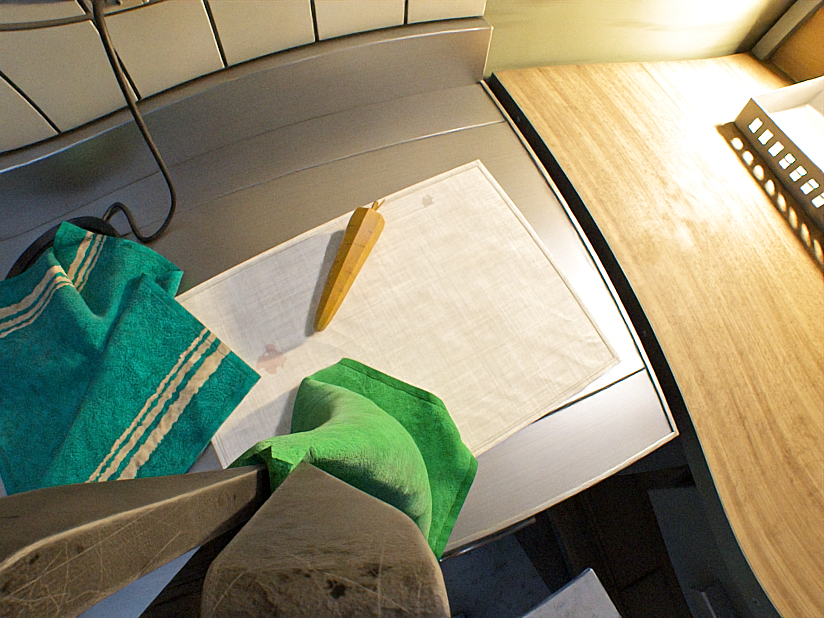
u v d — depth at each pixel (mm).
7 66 303
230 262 419
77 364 354
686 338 403
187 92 390
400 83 486
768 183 496
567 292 413
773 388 384
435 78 495
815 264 448
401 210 439
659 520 467
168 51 350
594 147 490
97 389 343
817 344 405
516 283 414
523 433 368
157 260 404
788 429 368
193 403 360
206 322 392
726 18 545
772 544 326
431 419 360
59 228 389
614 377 387
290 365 380
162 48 344
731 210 471
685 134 516
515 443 365
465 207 443
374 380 374
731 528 331
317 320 381
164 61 358
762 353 399
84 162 393
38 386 348
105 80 344
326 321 382
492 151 477
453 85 515
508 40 498
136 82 363
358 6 388
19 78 312
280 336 389
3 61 299
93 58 321
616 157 486
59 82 326
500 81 525
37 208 412
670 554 451
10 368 345
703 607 367
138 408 356
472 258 422
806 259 450
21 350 349
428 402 366
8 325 360
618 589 815
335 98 475
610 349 393
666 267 433
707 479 358
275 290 405
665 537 458
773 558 322
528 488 351
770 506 339
